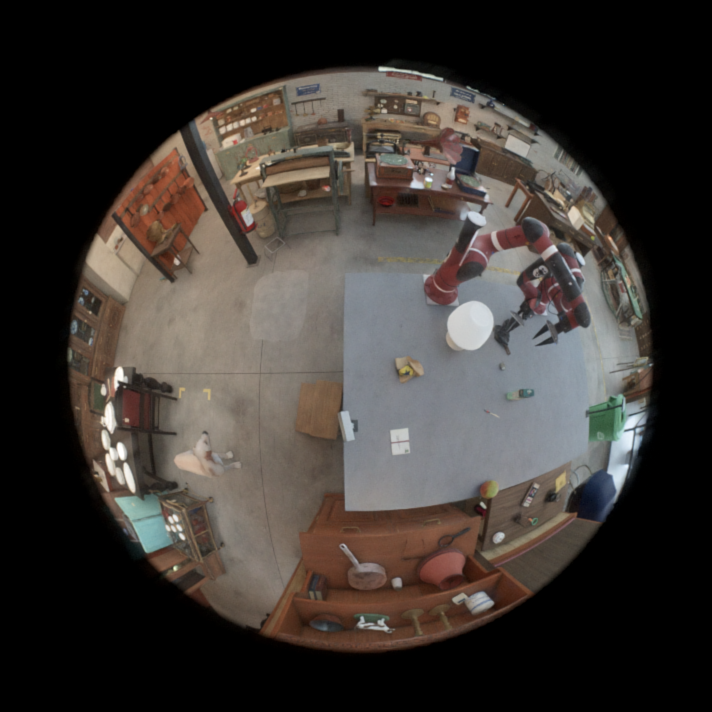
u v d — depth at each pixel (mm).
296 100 1747
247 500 1791
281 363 2133
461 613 420
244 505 1774
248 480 1848
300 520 1759
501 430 1136
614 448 1508
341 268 2385
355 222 2571
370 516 1309
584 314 553
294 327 2219
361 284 1356
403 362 1222
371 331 1282
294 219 2612
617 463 1409
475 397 1188
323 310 2261
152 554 845
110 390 1292
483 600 385
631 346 2192
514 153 2386
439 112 2028
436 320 1299
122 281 2123
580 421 1113
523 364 1232
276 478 1865
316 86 1430
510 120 1476
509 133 1867
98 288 1631
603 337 2220
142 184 965
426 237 2512
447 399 1189
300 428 1774
